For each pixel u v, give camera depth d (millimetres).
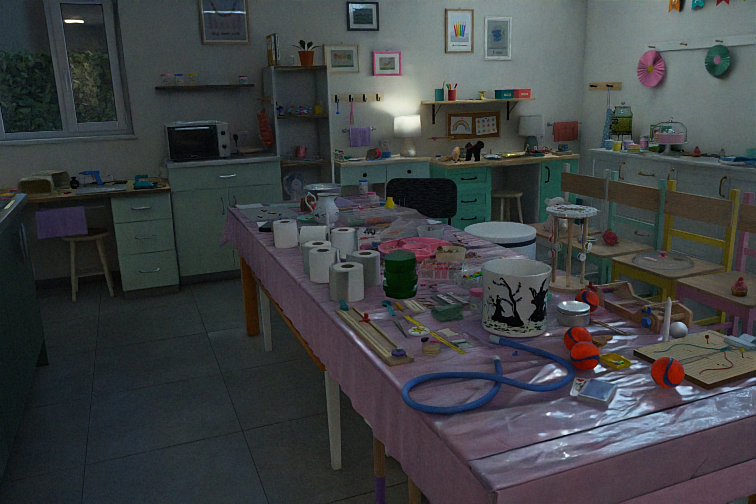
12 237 2808
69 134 4606
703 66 4766
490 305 1619
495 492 1019
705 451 1186
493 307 1611
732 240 3141
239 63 4824
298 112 4917
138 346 3556
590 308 1728
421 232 2587
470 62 5537
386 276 1916
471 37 5476
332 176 4952
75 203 4619
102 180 4567
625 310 1710
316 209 2914
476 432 1177
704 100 4794
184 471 2375
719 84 4658
